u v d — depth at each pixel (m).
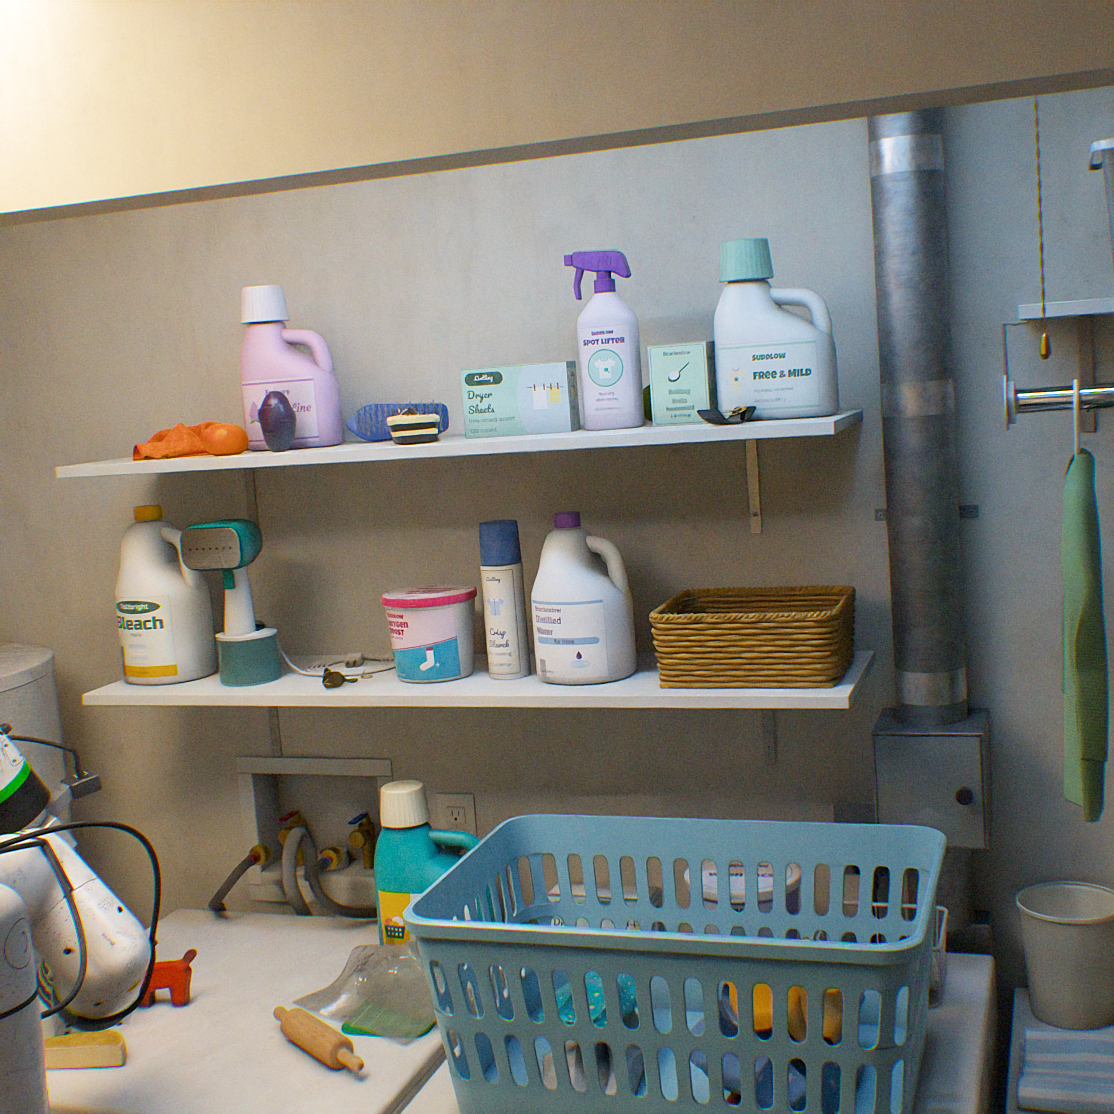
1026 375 2.137
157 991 2.264
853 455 2.233
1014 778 2.221
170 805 2.728
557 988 2.103
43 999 2.102
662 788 2.408
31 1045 1.288
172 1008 2.197
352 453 2.173
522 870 2.511
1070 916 2.193
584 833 2.087
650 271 2.296
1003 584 2.187
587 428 2.189
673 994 1.657
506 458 2.417
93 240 2.615
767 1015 1.719
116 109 1.542
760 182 2.222
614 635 2.169
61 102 1.562
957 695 2.144
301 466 2.542
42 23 1.556
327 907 2.430
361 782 2.684
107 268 2.614
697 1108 1.684
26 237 2.660
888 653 2.257
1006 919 2.254
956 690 2.143
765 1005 1.752
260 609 2.608
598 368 2.161
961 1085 1.793
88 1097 1.937
